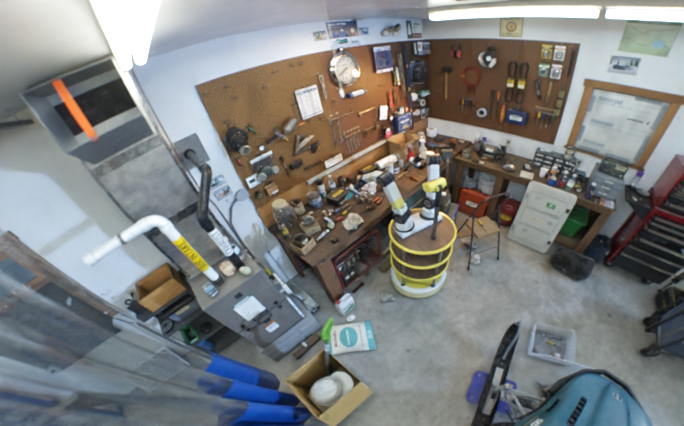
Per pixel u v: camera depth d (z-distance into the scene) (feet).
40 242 3.264
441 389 5.411
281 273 8.986
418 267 6.480
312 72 6.075
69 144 2.058
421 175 8.447
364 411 5.301
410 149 8.626
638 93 4.338
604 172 5.788
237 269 4.850
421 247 6.118
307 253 6.398
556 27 4.948
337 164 8.326
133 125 2.426
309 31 5.426
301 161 7.157
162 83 3.910
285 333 6.373
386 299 8.055
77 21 1.068
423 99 9.893
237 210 6.611
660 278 5.088
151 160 3.281
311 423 5.179
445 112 10.067
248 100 5.327
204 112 4.825
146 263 5.239
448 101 9.590
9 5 0.586
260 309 5.278
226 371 3.826
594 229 6.361
